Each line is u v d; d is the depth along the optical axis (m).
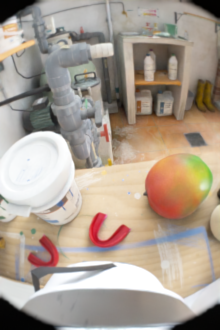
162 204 0.201
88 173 0.323
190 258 0.195
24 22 0.785
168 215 0.206
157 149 1.354
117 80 1.570
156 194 0.207
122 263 0.087
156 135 1.466
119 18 1.057
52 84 0.353
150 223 0.245
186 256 0.198
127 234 0.234
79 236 0.241
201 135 1.421
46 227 0.253
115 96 1.785
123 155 1.345
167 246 0.216
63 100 0.392
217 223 0.194
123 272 0.071
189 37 1.184
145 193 0.235
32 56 1.091
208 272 0.170
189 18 0.987
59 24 1.030
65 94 0.388
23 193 0.157
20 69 0.922
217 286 0.127
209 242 0.204
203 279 0.164
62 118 0.432
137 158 1.311
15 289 0.155
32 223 0.258
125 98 1.521
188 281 0.169
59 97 0.386
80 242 0.234
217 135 1.406
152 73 1.230
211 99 1.798
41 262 0.206
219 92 1.641
